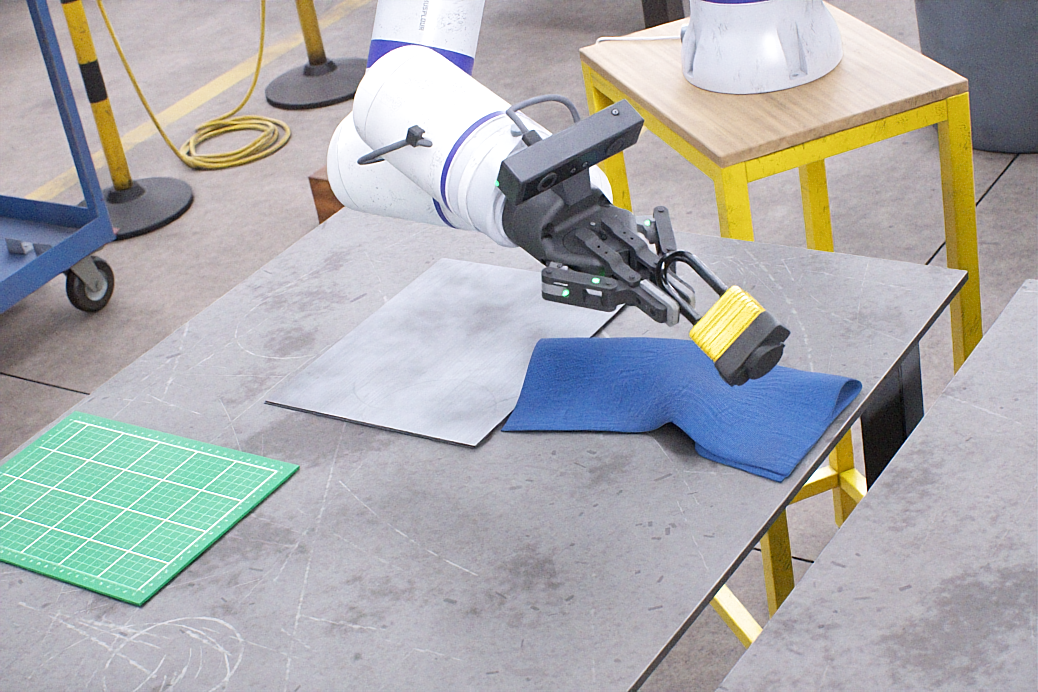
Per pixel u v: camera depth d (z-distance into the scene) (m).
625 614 1.473
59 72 3.886
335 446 1.765
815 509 3.061
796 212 3.995
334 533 1.639
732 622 2.642
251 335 1.988
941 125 2.233
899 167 4.102
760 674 1.384
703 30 2.275
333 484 1.708
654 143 4.426
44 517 1.734
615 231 1.468
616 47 2.469
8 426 3.757
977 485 1.541
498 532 1.600
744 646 2.792
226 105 5.125
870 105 2.175
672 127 2.240
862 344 1.766
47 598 1.624
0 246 4.148
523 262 2.030
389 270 2.067
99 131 4.473
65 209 4.141
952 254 2.311
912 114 2.191
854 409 1.672
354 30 5.483
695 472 1.628
